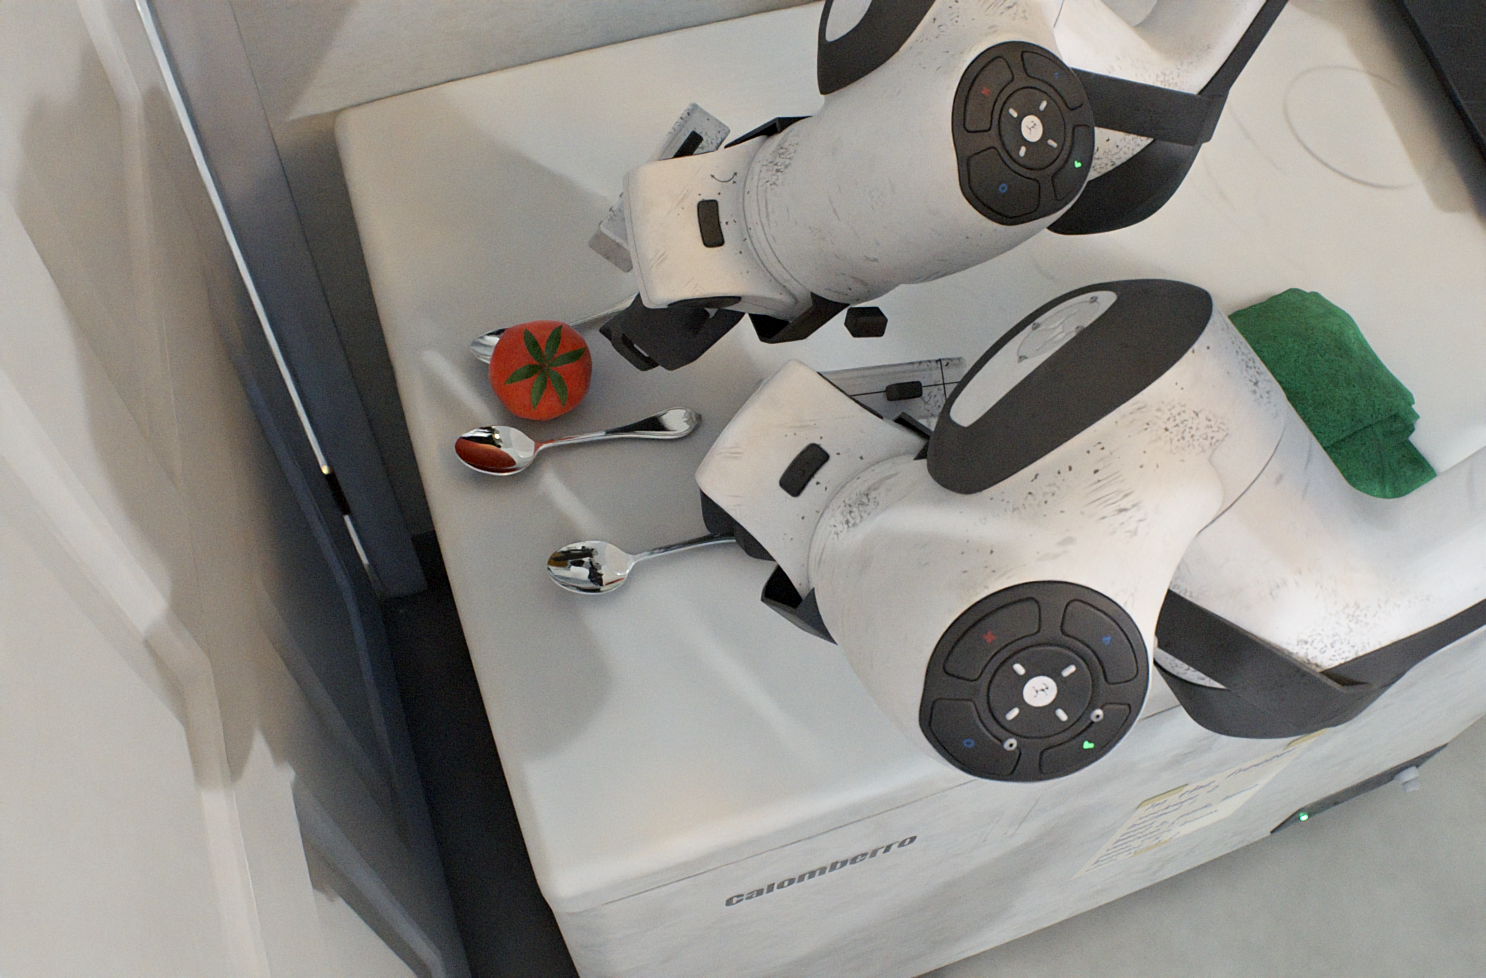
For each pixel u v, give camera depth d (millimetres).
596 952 830
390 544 1560
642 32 1067
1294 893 1517
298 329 1203
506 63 1047
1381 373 806
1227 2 582
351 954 802
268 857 641
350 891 905
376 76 1011
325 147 1053
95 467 521
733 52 951
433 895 1321
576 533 760
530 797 687
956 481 453
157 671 572
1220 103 604
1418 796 1577
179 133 952
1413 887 1520
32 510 460
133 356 655
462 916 1483
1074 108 527
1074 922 1499
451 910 1452
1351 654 454
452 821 1537
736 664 725
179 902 482
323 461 1481
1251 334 797
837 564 507
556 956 1466
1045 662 405
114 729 466
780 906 875
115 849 427
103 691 465
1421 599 438
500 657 723
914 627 417
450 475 776
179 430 710
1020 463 437
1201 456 428
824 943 1053
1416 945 1486
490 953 1465
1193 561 445
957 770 430
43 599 426
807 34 962
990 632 402
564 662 723
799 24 968
